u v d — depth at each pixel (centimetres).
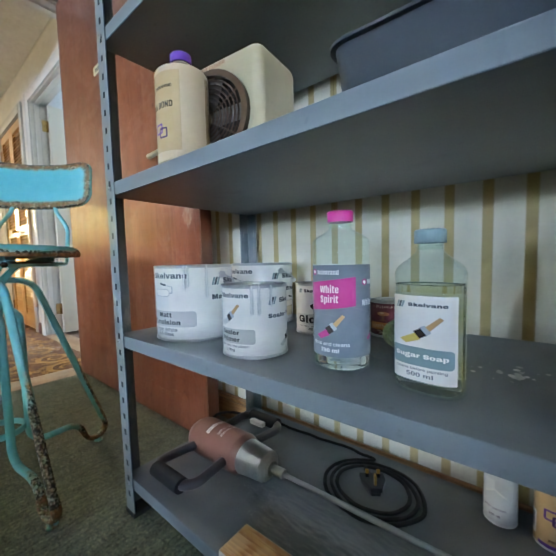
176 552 60.9
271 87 56.3
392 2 54.5
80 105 139.0
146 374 118.7
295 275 90.5
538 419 29.3
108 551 61.4
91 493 76.9
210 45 64.2
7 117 273.8
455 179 57.5
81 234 149.1
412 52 28.7
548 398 33.5
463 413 30.6
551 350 50.3
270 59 55.8
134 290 119.7
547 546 50.5
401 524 55.2
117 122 67.2
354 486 65.4
